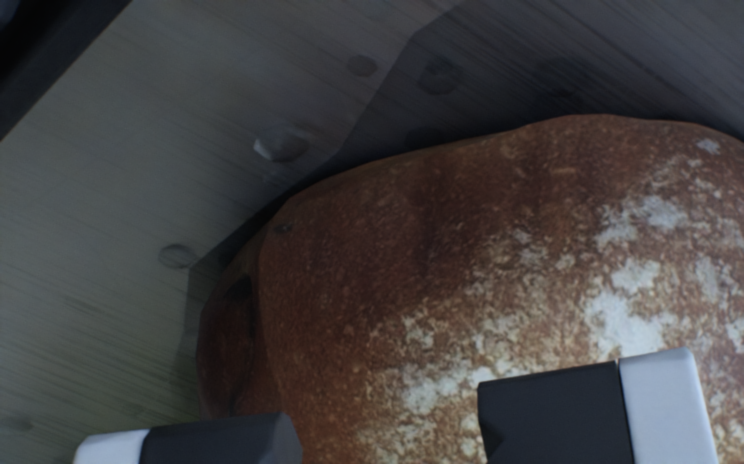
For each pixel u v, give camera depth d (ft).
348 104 0.629
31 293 0.736
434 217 0.603
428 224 0.601
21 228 0.693
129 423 0.843
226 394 0.646
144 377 0.803
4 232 0.695
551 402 0.293
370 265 0.594
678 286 0.560
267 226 0.654
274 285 0.622
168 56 0.602
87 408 0.829
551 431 0.286
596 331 0.555
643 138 0.598
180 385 0.808
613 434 0.282
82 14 0.521
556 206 0.579
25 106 0.559
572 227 0.569
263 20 0.587
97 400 0.822
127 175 0.663
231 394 0.638
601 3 0.581
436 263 0.582
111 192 0.673
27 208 0.681
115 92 0.619
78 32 0.528
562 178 0.585
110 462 0.308
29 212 0.683
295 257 0.623
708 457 0.270
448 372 0.564
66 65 0.543
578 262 0.560
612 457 0.277
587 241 0.564
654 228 0.566
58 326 0.761
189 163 0.658
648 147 0.593
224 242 0.705
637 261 0.560
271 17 0.586
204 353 0.664
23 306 0.745
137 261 0.717
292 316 0.606
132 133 0.640
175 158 0.655
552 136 0.601
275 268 0.629
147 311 0.752
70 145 0.645
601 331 0.555
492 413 0.295
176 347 0.780
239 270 0.659
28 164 0.655
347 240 0.610
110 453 0.311
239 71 0.611
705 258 0.567
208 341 0.660
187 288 0.735
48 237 0.699
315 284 0.604
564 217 0.574
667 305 0.559
